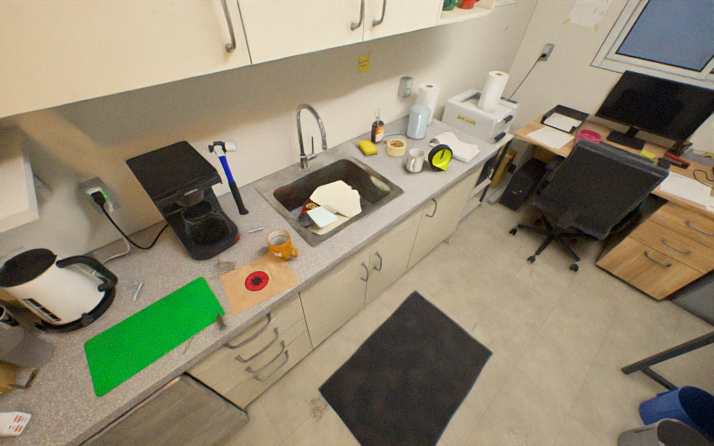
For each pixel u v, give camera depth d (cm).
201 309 86.5
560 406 149.4
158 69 59.3
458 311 185.7
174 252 101.7
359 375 156.6
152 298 88.9
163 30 56.4
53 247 92.8
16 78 47.3
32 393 70.1
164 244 104.1
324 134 109.8
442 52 173.2
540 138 204.3
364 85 145.1
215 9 60.1
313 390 151.3
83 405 68.7
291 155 138.8
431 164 136.1
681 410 127.7
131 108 86.0
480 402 149.7
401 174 138.9
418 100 165.6
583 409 148.8
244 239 106.9
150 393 73.6
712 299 175.3
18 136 68.7
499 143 199.7
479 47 198.2
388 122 176.4
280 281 94.4
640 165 142.0
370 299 170.0
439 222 176.2
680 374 162.4
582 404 150.4
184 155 87.6
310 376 156.0
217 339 80.7
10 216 50.2
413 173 139.7
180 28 58.0
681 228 165.9
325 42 81.5
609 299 195.3
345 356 163.9
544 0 213.3
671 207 164.8
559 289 199.7
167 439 93.1
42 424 65.9
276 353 122.3
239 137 115.0
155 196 74.2
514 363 163.9
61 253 95.4
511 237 233.3
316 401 147.8
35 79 48.8
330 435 138.0
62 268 74.7
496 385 155.6
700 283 180.0
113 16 50.8
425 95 160.5
